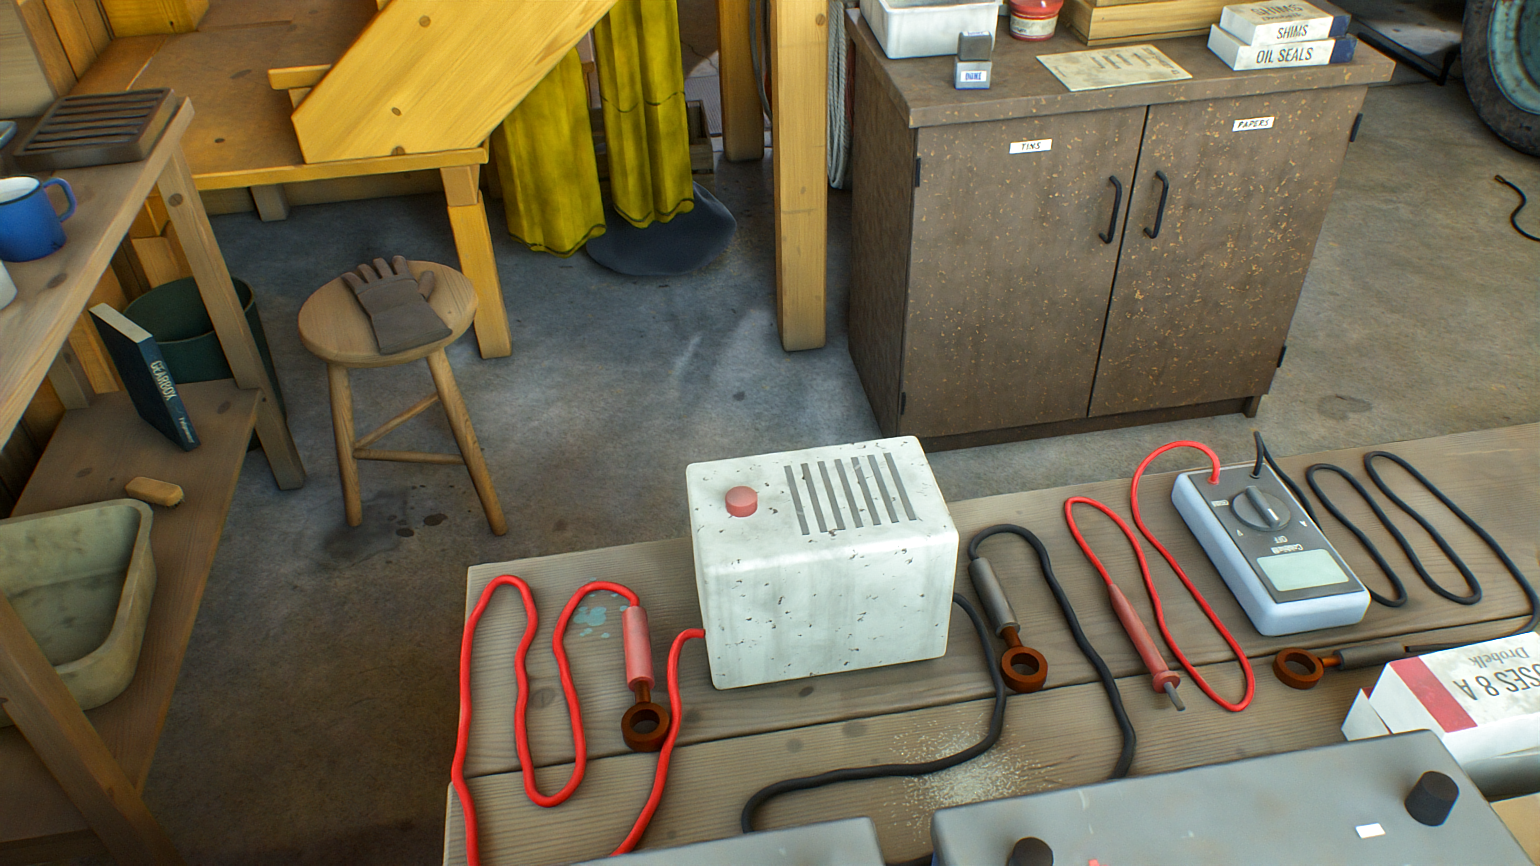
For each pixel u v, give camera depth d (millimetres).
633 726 775
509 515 2207
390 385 2557
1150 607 846
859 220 2322
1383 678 701
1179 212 1993
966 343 2101
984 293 2036
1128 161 1911
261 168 2253
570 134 2396
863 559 727
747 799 729
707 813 722
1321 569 822
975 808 507
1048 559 879
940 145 1836
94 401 2104
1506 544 886
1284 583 812
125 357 1917
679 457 2329
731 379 2535
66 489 1910
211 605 2045
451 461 2073
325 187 3236
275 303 2846
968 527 919
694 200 2607
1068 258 2017
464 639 833
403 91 2196
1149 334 2159
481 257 2458
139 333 1850
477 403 2494
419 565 2108
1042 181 1909
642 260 2842
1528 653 696
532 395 2511
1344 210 3052
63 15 2626
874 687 796
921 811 719
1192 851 488
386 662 1929
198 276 1963
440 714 1841
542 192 2477
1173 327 2157
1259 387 2294
